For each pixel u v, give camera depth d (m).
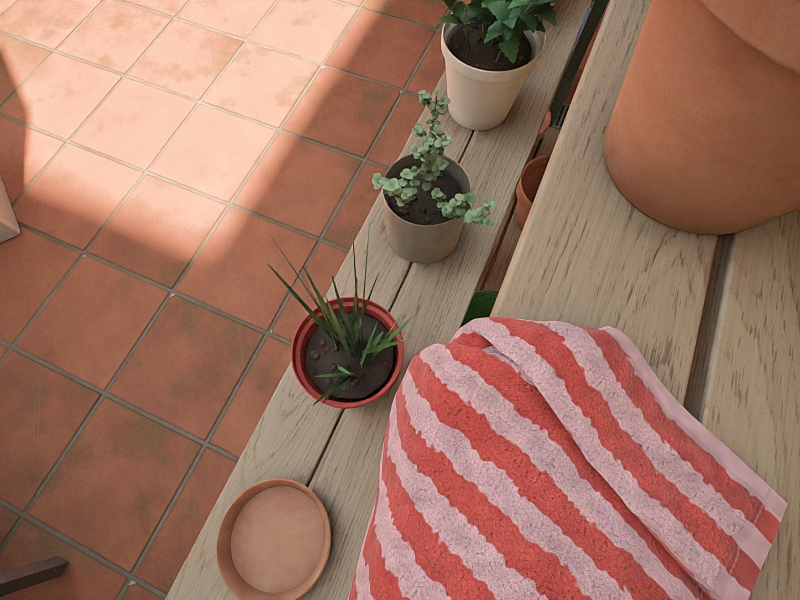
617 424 0.180
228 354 1.056
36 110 1.346
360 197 1.210
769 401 0.199
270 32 1.448
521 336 0.186
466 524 0.173
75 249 1.170
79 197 1.227
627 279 0.222
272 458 0.497
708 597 0.166
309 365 0.447
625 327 0.213
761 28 0.124
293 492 0.479
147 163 1.265
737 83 0.146
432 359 0.207
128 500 0.944
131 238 1.177
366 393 0.437
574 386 0.178
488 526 0.171
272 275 1.129
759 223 0.216
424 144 0.445
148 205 1.214
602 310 0.217
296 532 0.465
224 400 1.017
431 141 0.427
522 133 0.655
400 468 0.202
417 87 1.349
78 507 0.941
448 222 0.488
